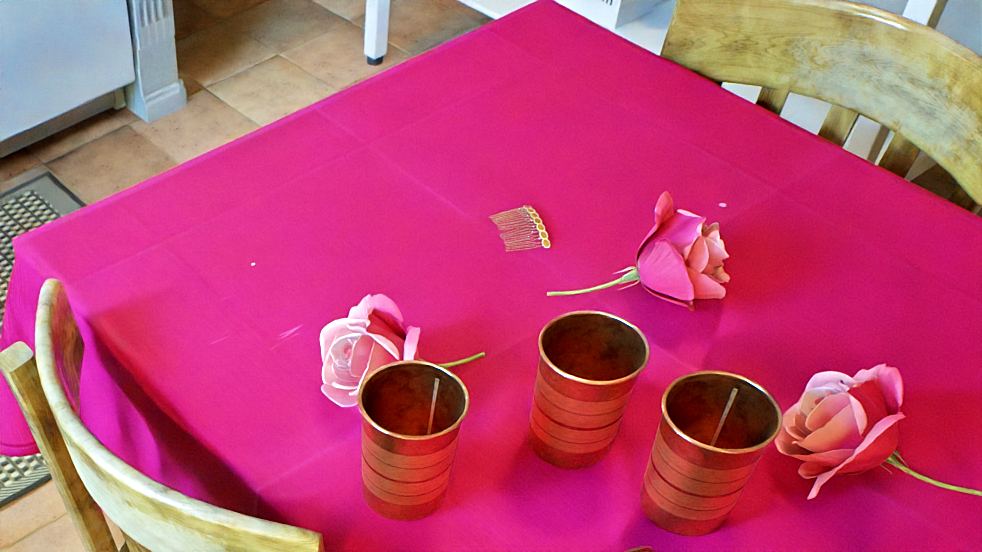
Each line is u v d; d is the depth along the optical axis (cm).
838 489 87.3
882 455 83.9
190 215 114.1
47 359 92.5
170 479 107.4
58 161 254.3
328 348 96.9
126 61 248.7
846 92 121.2
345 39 277.9
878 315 98.6
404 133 120.3
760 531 85.4
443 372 84.1
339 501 89.9
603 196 111.5
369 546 86.9
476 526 87.5
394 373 85.2
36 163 254.5
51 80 240.4
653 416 93.2
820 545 84.2
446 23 279.1
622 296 102.4
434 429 88.3
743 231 106.7
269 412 96.5
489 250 107.7
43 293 98.0
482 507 88.6
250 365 100.2
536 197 112.1
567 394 84.4
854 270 102.3
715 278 97.1
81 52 240.6
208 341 102.5
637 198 110.9
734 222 107.6
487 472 90.8
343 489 90.6
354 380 94.3
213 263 109.3
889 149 119.6
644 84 122.7
